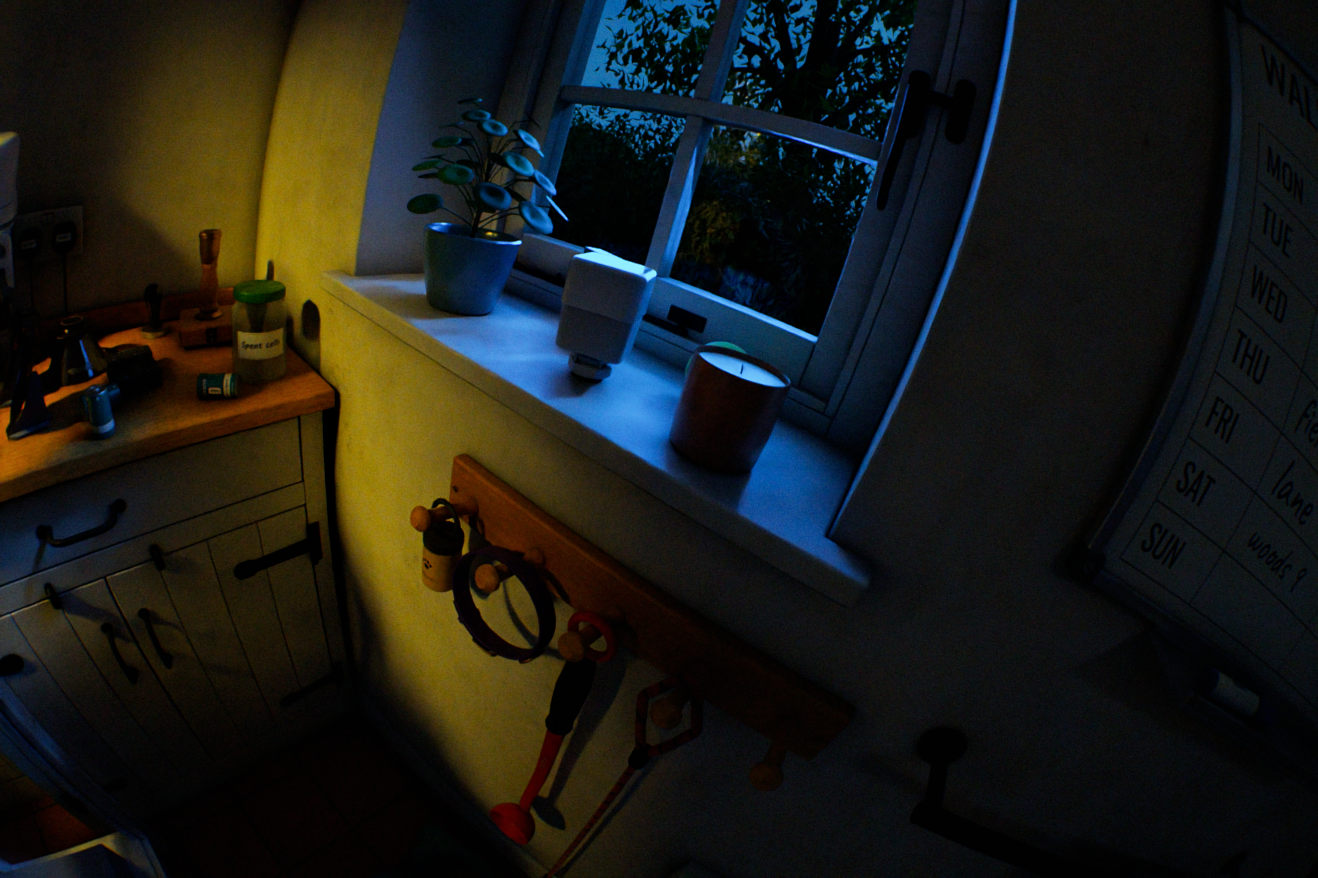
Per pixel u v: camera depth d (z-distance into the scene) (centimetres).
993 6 26.7
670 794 47.1
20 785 28.6
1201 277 13.4
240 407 54.4
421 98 52.6
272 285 59.1
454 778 83.9
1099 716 20.5
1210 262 12.4
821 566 28.8
